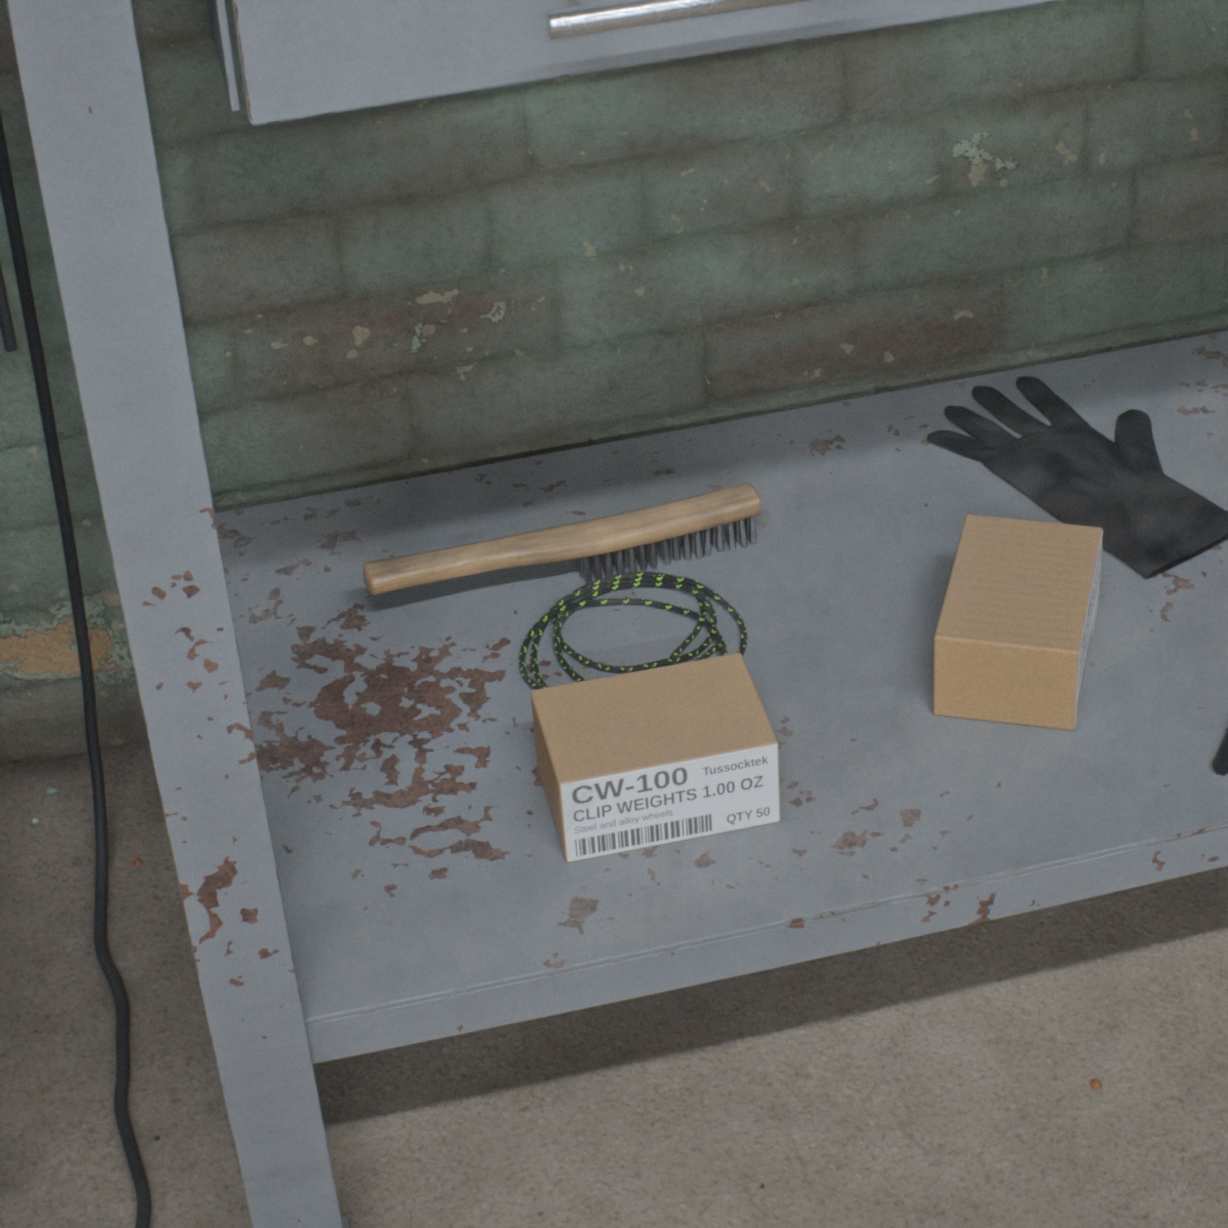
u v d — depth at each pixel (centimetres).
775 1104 167.4
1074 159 191.4
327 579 178.1
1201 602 171.3
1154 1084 166.8
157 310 119.8
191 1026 175.2
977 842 154.3
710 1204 161.0
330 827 158.1
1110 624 170.0
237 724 132.8
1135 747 160.2
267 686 169.2
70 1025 175.7
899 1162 162.9
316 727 165.7
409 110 177.5
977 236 192.9
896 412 190.8
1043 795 157.2
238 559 180.3
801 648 169.7
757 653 169.5
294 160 177.0
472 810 158.8
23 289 167.3
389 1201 162.3
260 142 175.8
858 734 162.6
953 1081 168.1
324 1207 152.4
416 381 188.4
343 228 180.6
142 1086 171.0
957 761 160.1
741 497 177.0
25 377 180.6
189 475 124.7
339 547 180.9
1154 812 155.5
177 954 180.8
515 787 160.3
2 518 185.9
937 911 152.4
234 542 182.0
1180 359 194.5
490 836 156.8
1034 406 190.5
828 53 182.3
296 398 187.0
